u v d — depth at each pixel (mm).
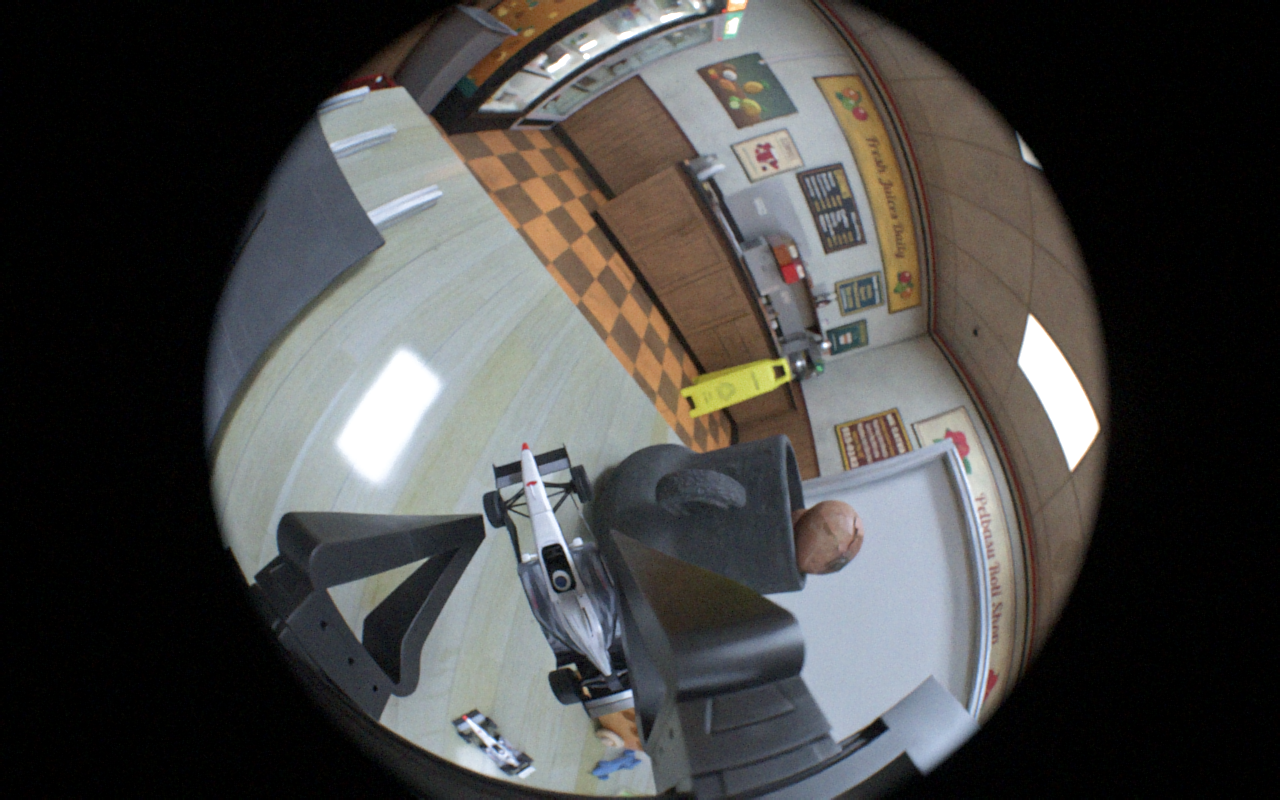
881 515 496
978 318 1582
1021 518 906
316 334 104
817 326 3097
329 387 117
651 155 2039
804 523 227
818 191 1983
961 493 366
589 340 421
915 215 1739
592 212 2049
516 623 203
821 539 206
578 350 395
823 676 332
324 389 112
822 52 706
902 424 2415
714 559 246
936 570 331
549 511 96
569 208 1832
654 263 2310
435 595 56
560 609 76
